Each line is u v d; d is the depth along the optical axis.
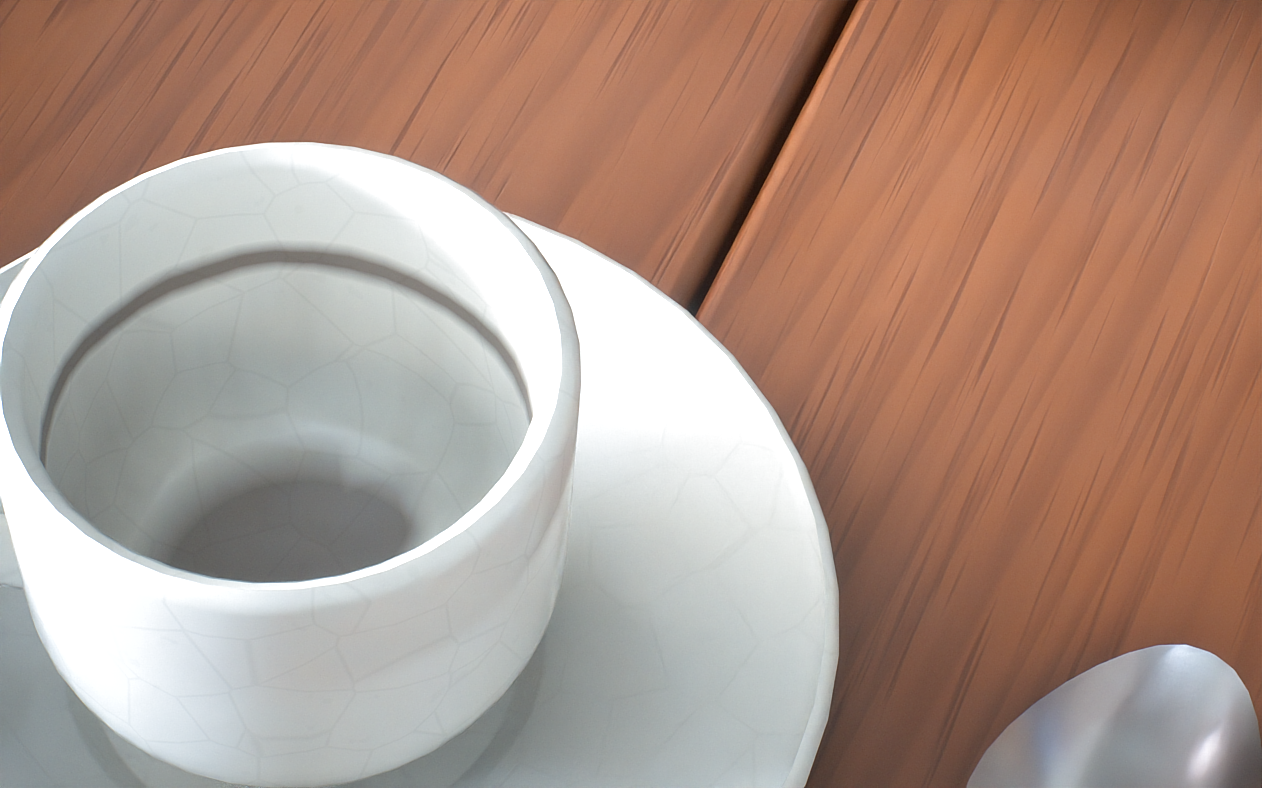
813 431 0.451
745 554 0.419
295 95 0.482
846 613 0.434
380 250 0.402
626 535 0.425
